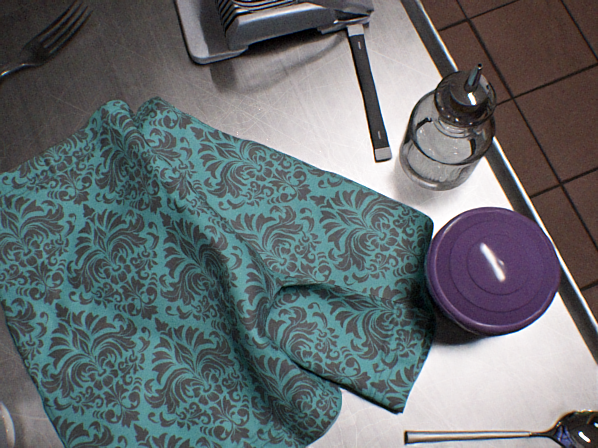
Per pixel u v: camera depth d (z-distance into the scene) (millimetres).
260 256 457
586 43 1460
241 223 481
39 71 524
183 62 524
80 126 511
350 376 442
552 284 410
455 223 421
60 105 516
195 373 457
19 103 517
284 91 516
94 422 449
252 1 523
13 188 494
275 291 444
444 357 461
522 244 408
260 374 427
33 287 476
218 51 516
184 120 496
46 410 454
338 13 523
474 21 1476
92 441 445
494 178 495
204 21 523
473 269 403
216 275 438
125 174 476
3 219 487
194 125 500
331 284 454
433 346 463
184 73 521
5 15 538
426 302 457
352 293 454
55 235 485
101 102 516
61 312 471
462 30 1472
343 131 506
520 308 402
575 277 1323
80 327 468
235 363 445
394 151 502
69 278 476
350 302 457
